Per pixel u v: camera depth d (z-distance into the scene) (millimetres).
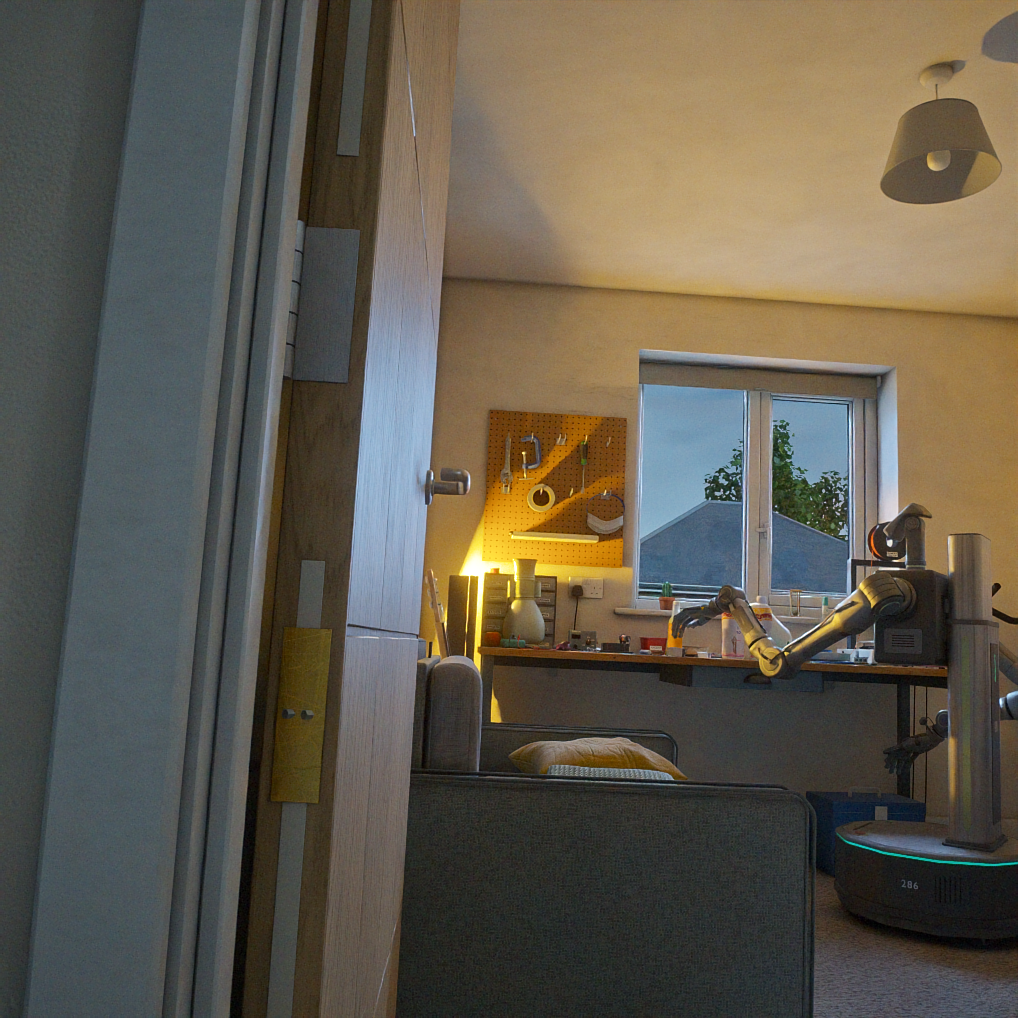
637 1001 1537
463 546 3956
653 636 3940
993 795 2736
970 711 2752
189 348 435
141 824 404
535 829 1570
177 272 440
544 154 3039
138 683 413
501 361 4080
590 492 3991
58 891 399
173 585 420
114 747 408
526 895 1554
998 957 2500
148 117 451
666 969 1543
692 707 3906
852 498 4303
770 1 2257
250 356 475
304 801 529
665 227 3521
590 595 3943
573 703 3885
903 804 3426
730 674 3325
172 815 409
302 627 544
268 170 490
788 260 3753
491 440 4003
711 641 3949
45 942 395
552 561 3941
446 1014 1525
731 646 3407
